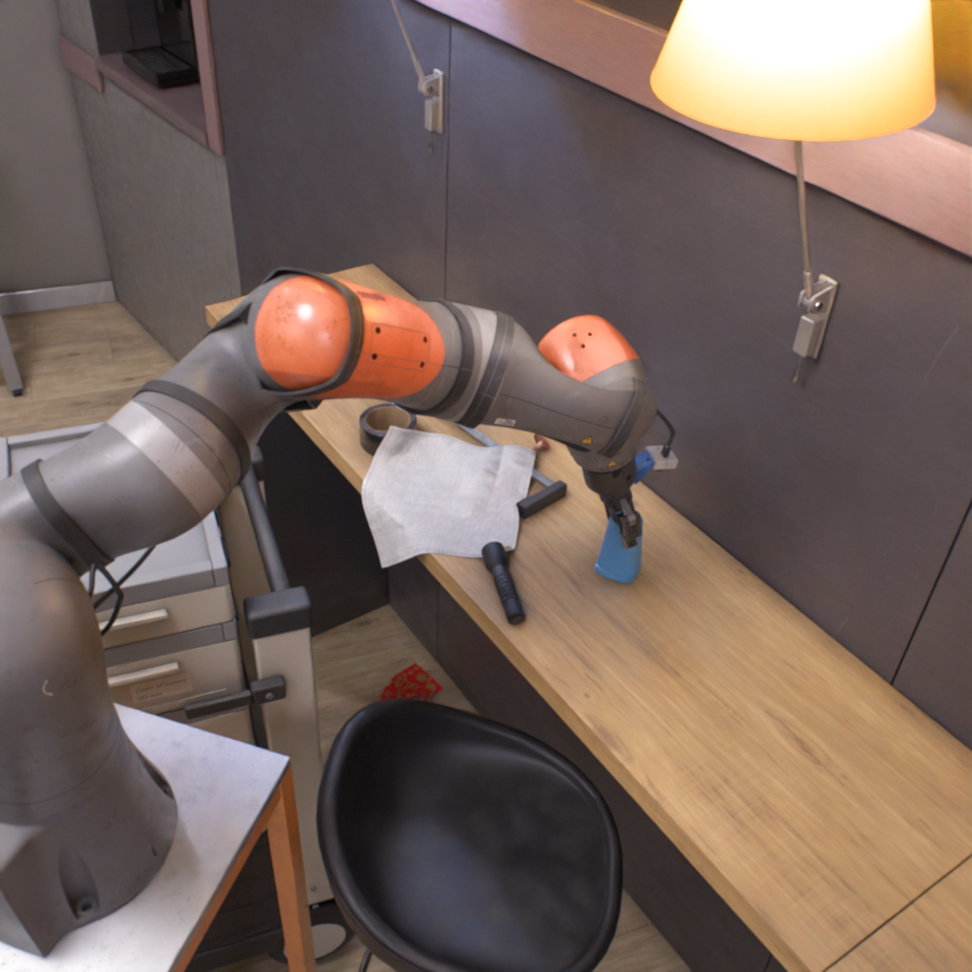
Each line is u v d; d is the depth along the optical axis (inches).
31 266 161.05
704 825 48.74
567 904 60.54
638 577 61.77
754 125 37.45
